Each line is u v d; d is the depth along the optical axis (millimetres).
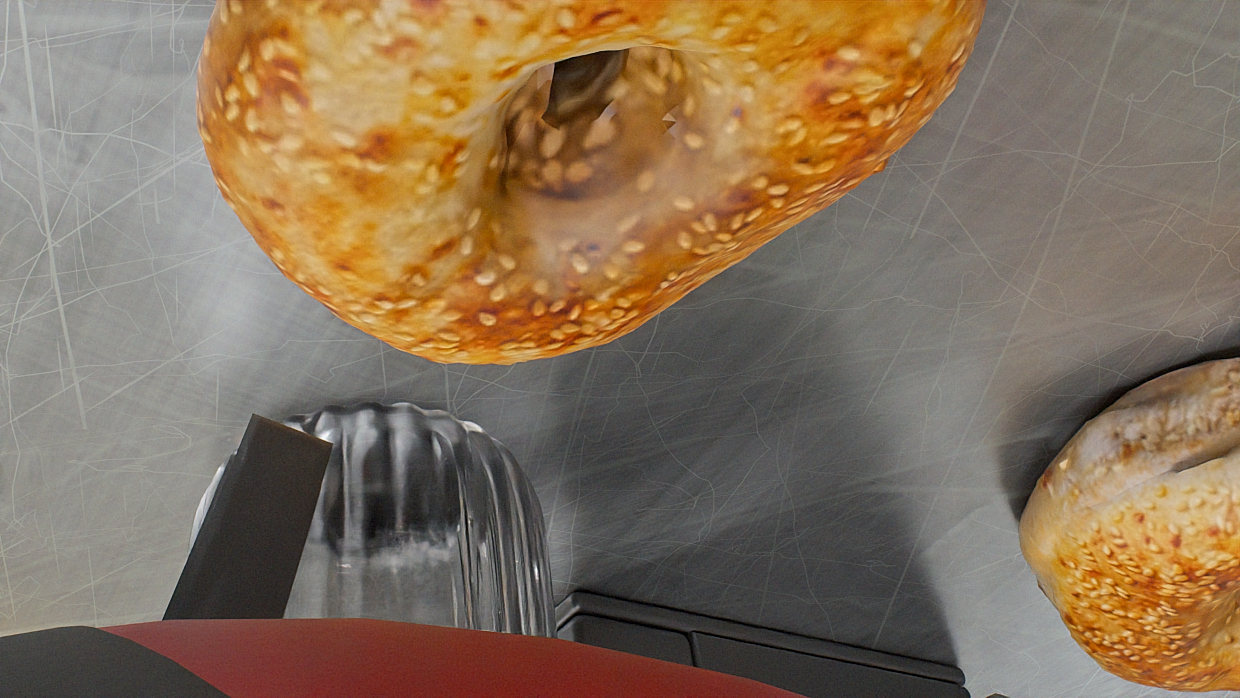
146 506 283
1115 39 217
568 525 303
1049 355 274
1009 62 218
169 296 239
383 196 174
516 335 197
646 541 311
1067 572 294
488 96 168
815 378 273
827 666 346
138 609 312
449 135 171
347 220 176
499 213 188
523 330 197
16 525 284
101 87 205
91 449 268
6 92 204
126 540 291
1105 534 277
